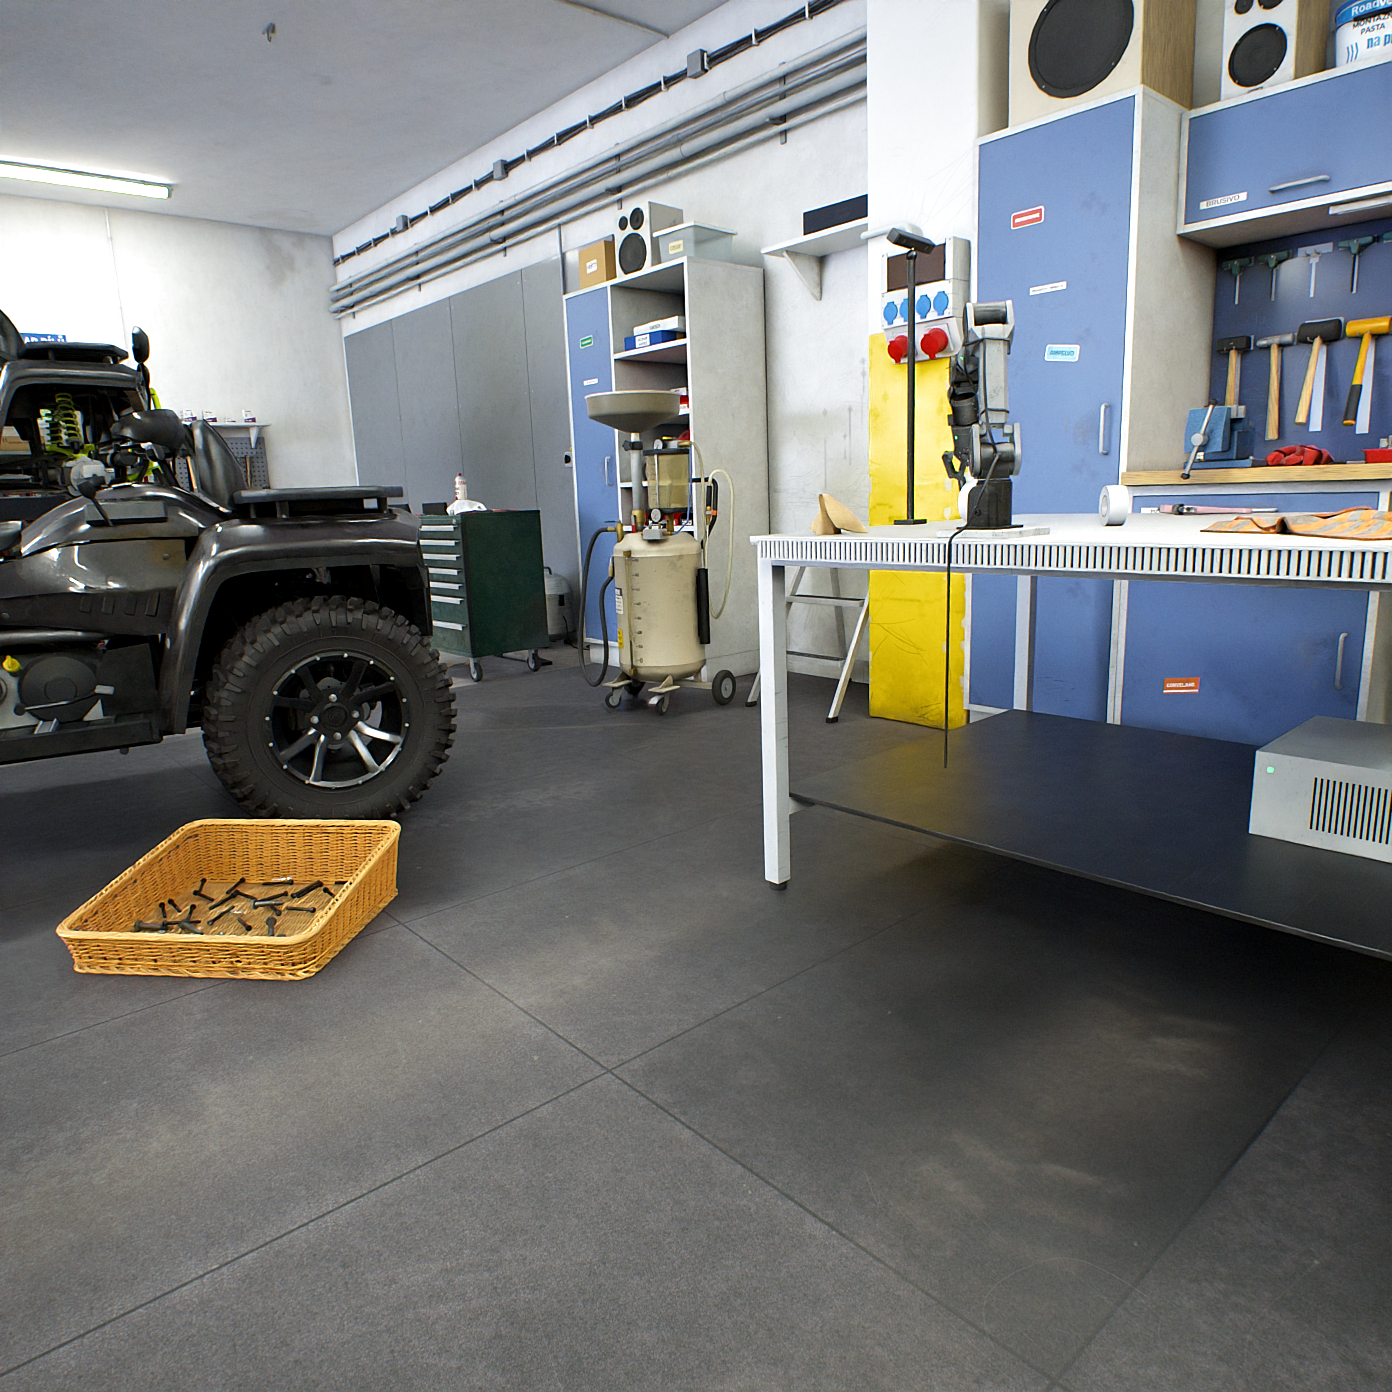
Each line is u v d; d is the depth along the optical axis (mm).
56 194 6705
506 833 2690
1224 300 3099
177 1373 1024
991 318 1754
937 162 3247
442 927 2108
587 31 4719
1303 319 2941
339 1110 1477
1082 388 2923
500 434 6575
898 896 2177
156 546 2639
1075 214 2848
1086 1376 983
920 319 3288
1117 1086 1461
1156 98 2705
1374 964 1783
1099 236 2806
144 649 2669
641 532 4094
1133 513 2602
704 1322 1071
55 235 6867
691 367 4378
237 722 2483
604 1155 1355
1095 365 2881
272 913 2181
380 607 2794
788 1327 1060
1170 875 1659
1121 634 2961
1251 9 2662
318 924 1920
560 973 1884
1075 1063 1524
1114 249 2781
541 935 2052
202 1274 1161
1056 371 2976
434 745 2749
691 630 4080
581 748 3570
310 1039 1679
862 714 3931
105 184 6381
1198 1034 1587
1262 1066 1492
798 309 4481
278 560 2455
